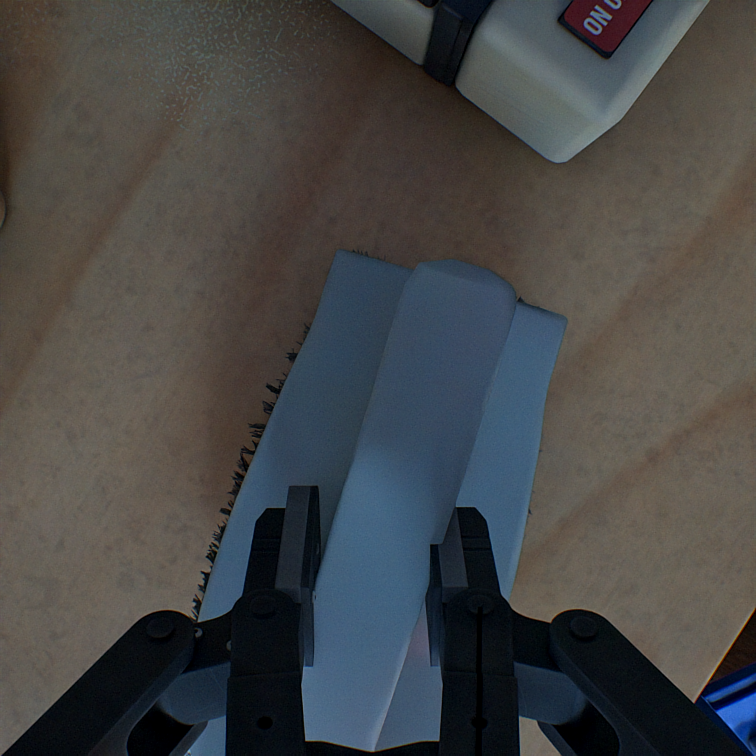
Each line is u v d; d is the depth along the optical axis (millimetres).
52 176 267
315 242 268
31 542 274
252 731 124
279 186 267
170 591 275
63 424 272
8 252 268
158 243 268
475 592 158
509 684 132
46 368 270
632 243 268
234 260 268
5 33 264
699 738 127
